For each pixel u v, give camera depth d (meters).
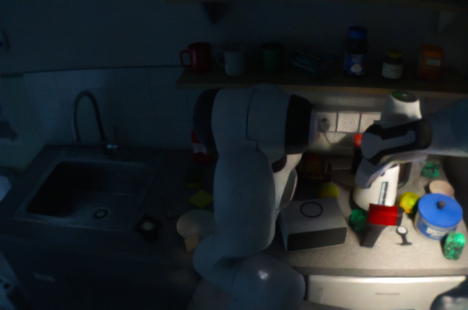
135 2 1.431
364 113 1.516
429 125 0.740
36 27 1.528
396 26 1.357
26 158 1.965
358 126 1.565
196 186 1.556
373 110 1.519
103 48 1.556
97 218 1.691
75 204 1.770
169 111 1.683
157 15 1.453
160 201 1.512
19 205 1.513
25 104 1.765
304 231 1.229
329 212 1.289
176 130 1.733
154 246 1.326
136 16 1.464
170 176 1.635
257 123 0.665
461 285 0.679
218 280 0.806
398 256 1.231
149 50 1.540
